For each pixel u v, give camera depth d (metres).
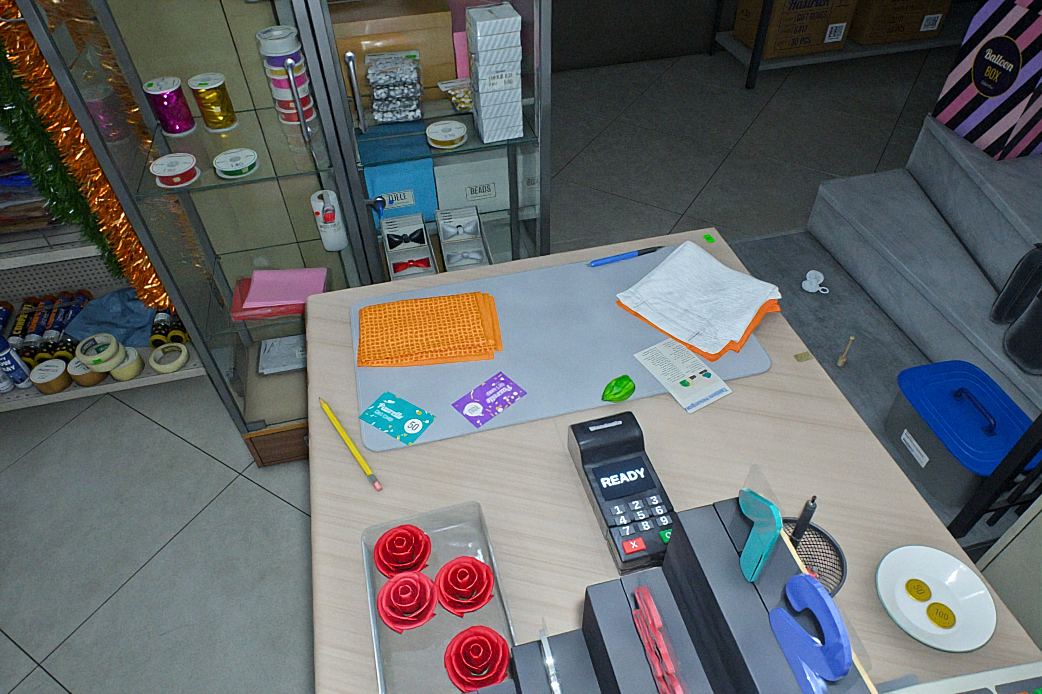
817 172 2.940
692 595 0.377
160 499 1.841
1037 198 1.823
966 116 2.034
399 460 0.819
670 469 0.801
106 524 1.790
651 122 3.295
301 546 1.732
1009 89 1.882
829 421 0.846
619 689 0.376
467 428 0.847
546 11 1.219
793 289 2.176
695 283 1.008
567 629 0.671
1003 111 1.912
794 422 0.847
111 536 1.765
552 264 1.082
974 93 1.993
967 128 2.039
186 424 2.024
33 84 1.336
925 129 2.211
